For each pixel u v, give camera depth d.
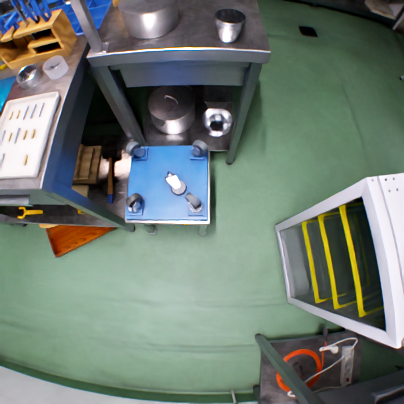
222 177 1.441
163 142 1.288
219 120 1.286
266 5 1.989
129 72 0.738
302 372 0.950
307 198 1.401
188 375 1.128
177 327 1.207
